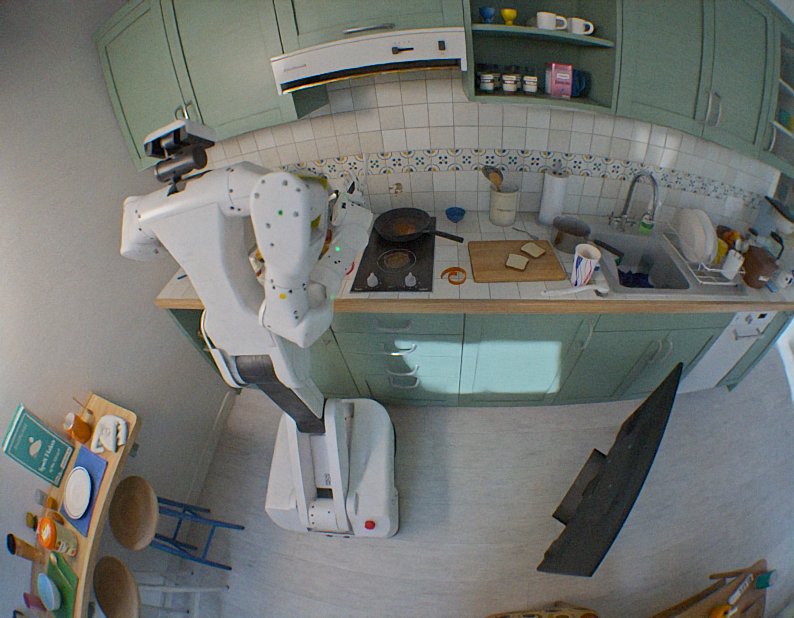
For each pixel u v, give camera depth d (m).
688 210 0.889
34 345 0.537
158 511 0.718
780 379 1.150
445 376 1.312
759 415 1.070
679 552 0.766
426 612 0.886
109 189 0.860
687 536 0.808
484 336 1.107
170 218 0.471
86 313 0.797
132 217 0.473
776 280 0.801
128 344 1.018
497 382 1.325
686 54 0.469
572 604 0.715
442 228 1.286
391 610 0.903
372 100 1.063
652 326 0.957
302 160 1.273
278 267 0.512
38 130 0.425
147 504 0.717
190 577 0.934
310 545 1.146
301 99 0.854
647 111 0.657
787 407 0.973
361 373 1.376
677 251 1.014
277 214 0.453
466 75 0.755
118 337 0.964
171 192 0.520
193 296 1.150
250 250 1.350
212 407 1.569
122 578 0.467
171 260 1.291
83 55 0.479
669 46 0.478
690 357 1.077
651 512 0.988
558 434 1.429
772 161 0.541
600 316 0.957
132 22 0.501
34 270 0.541
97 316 0.854
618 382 1.258
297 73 0.659
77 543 0.352
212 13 0.567
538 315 0.989
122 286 0.990
